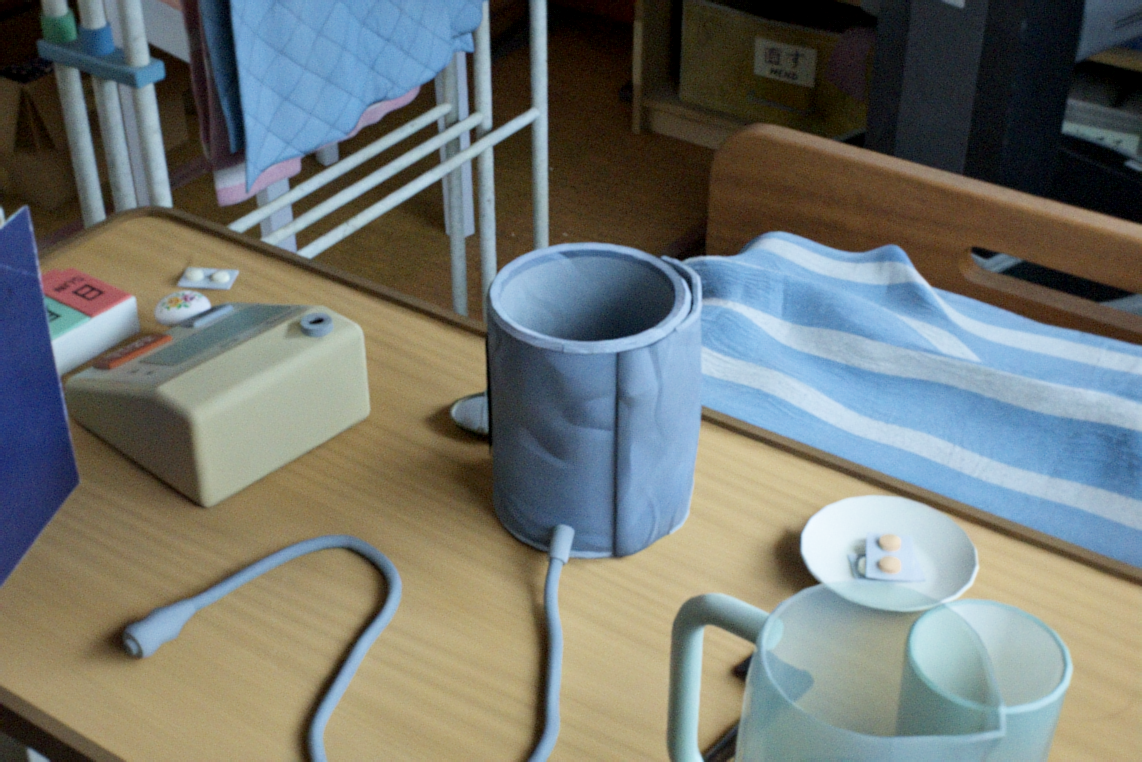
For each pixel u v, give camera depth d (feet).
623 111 10.205
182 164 9.612
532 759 2.439
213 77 5.071
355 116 5.175
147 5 7.832
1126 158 7.743
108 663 2.640
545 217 6.458
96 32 4.445
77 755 2.474
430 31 5.339
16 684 2.601
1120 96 8.802
